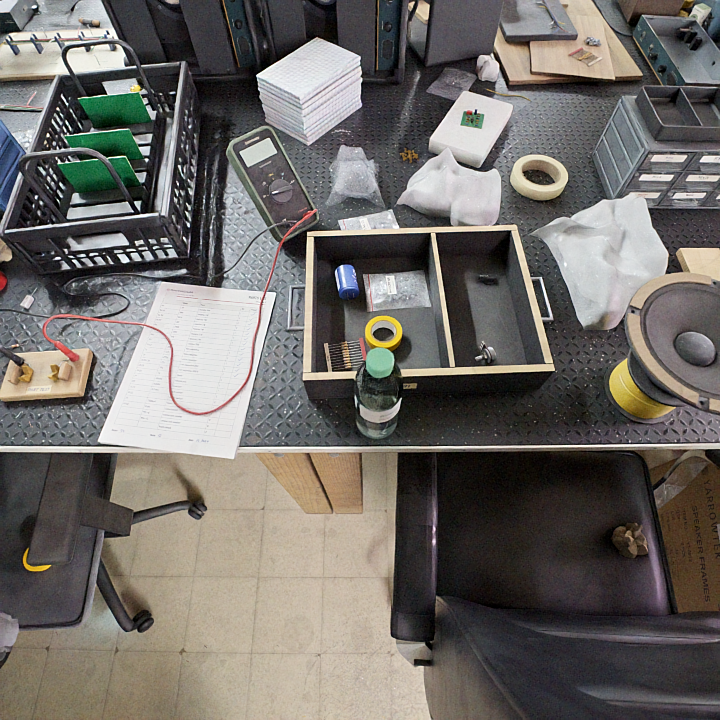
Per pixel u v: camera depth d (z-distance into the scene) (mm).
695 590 1051
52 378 673
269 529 1392
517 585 900
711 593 998
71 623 897
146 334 732
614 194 843
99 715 1169
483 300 751
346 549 1363
